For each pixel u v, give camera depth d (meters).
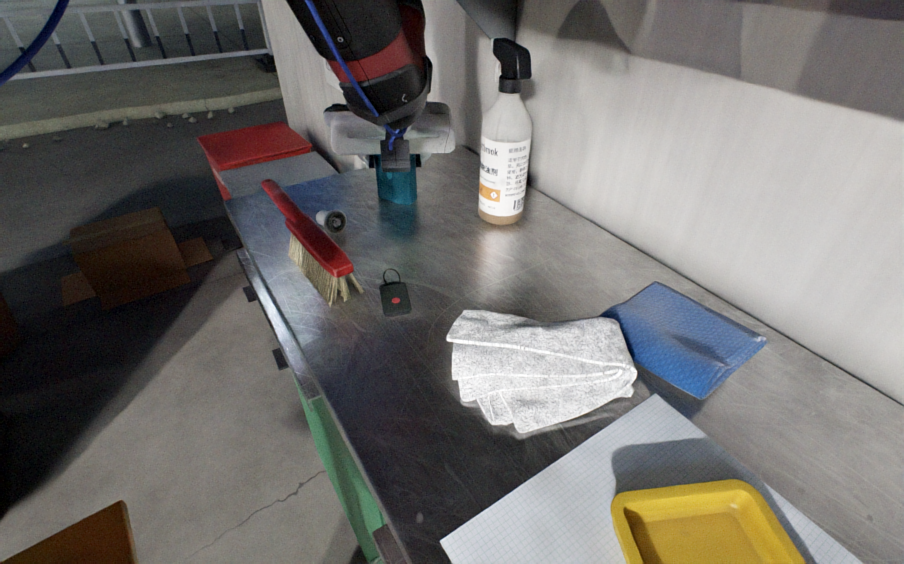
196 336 1.808
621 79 0.666
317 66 1.747
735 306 0.635
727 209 0.598
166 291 2.024
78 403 1.550
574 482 0.419
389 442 0.449
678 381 0.492
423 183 0.899
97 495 1.304
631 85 0.655
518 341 0.516
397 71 0.439
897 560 0.371
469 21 0.908
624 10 0.626
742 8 0.508
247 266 0.744
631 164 0.700
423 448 0.444
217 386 1.616
